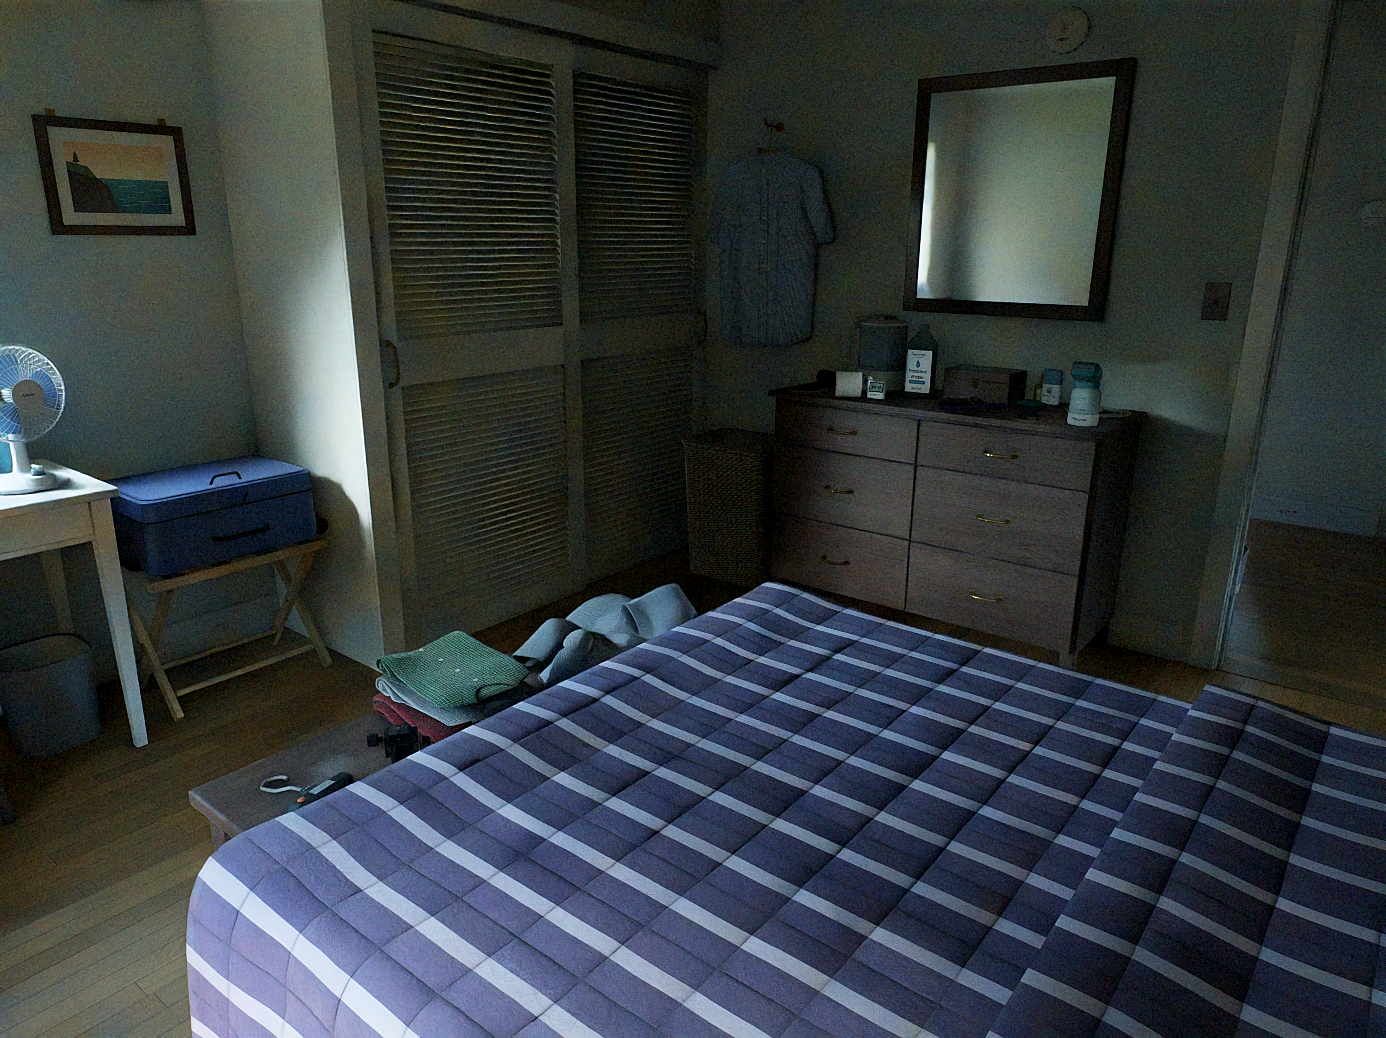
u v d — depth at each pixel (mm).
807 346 3888
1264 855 1242
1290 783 1409
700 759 1520
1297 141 2705
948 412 3080
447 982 1067
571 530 3704
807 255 3698
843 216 3659
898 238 3539
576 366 3561
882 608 3683
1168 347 3048
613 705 1679
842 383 3326
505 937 1138
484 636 3408
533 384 3429
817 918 1166
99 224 2791
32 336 2724
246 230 3035
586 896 1205
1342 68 4284
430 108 2903
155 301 2963
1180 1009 989
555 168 3309
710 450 3784
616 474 3911
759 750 1547
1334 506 4662
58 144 2675
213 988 1239
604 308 3678
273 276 2994
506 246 3205
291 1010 1153
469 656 1946
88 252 2795
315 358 2946
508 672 1883
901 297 3583
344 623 3199
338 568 3143
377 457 2925
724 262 3892
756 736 1591
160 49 2845
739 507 3812
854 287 3696
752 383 4101
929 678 1803
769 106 3754
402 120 2818
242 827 1559
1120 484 3066
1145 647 3288
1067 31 2989
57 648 2750
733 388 4171
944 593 3237
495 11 2962
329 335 2868
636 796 1419
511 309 3272
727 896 1205
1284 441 4747
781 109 3724
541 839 1318
